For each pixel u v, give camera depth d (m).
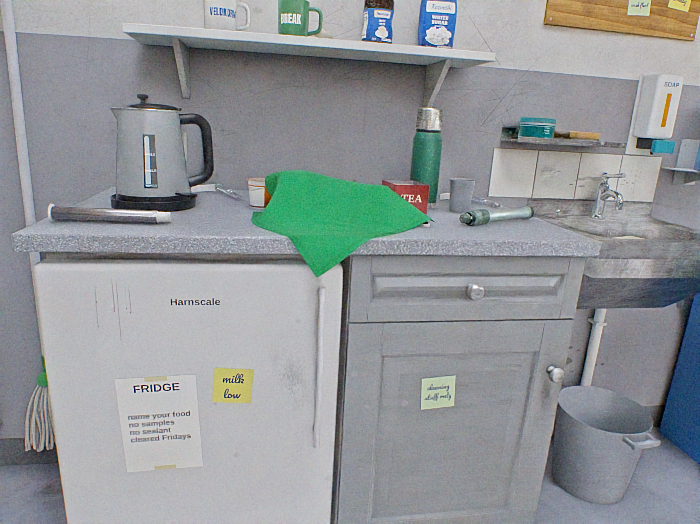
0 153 1.314
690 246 1.307
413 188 1.170
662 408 1.951
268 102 1.392
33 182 1.348
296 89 1.394
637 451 1.475
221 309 0.923
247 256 0.969
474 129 1.511
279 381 0.985
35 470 1.550
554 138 1.556
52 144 1.329
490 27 1.434
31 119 1.304
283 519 1.080
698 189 1.702
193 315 0.918
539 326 1.062
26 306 1.437
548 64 1.493
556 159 1.575
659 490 1.614
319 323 0.918
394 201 1.032
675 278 1.335
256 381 0.976
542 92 1.514
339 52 1.268
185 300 0.907
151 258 0.939
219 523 1.056
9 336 1.453
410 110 1.463
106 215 0.920
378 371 1.027
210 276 0.902
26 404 1.520
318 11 1.237
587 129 1.572
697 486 1.640
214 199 1.257
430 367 1.049
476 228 1.072
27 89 1.283
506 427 1.125
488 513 1.188
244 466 1.026
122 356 0.917
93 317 0.888
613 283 1.334
